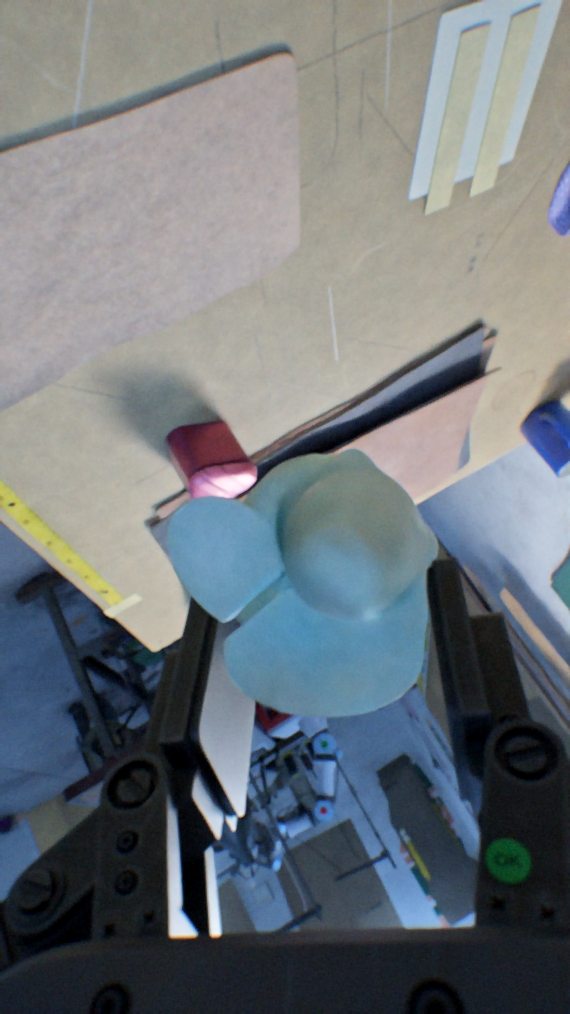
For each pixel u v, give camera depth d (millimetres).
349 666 123
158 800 113
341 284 563
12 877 4840
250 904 4608
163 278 461
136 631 932
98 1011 82
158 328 491
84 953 90
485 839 95
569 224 629
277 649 125
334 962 82
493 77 466
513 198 586
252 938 89
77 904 109
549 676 1691
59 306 436
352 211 503
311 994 79
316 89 407
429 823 4677
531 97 499
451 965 79
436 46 424
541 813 96
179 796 119
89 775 2045
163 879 102
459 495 1792
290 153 431
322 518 72
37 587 2382
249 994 81
